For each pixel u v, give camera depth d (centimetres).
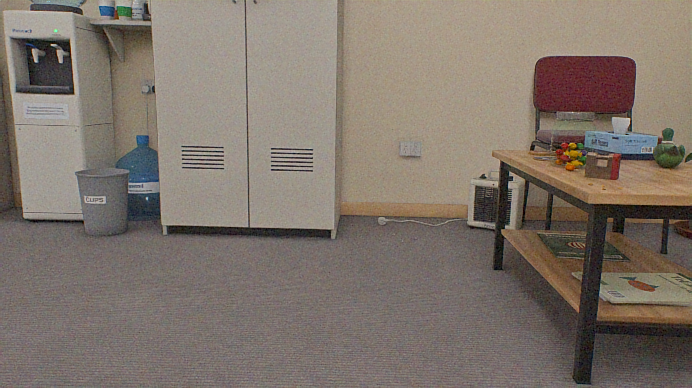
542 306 171.9
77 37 249.9
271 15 226.6
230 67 231.0
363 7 276.5
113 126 291.1
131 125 290.7
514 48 278.2
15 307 163.5
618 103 268.2
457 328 154.2
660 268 160.9
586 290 122.1
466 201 293.3
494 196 265.8
